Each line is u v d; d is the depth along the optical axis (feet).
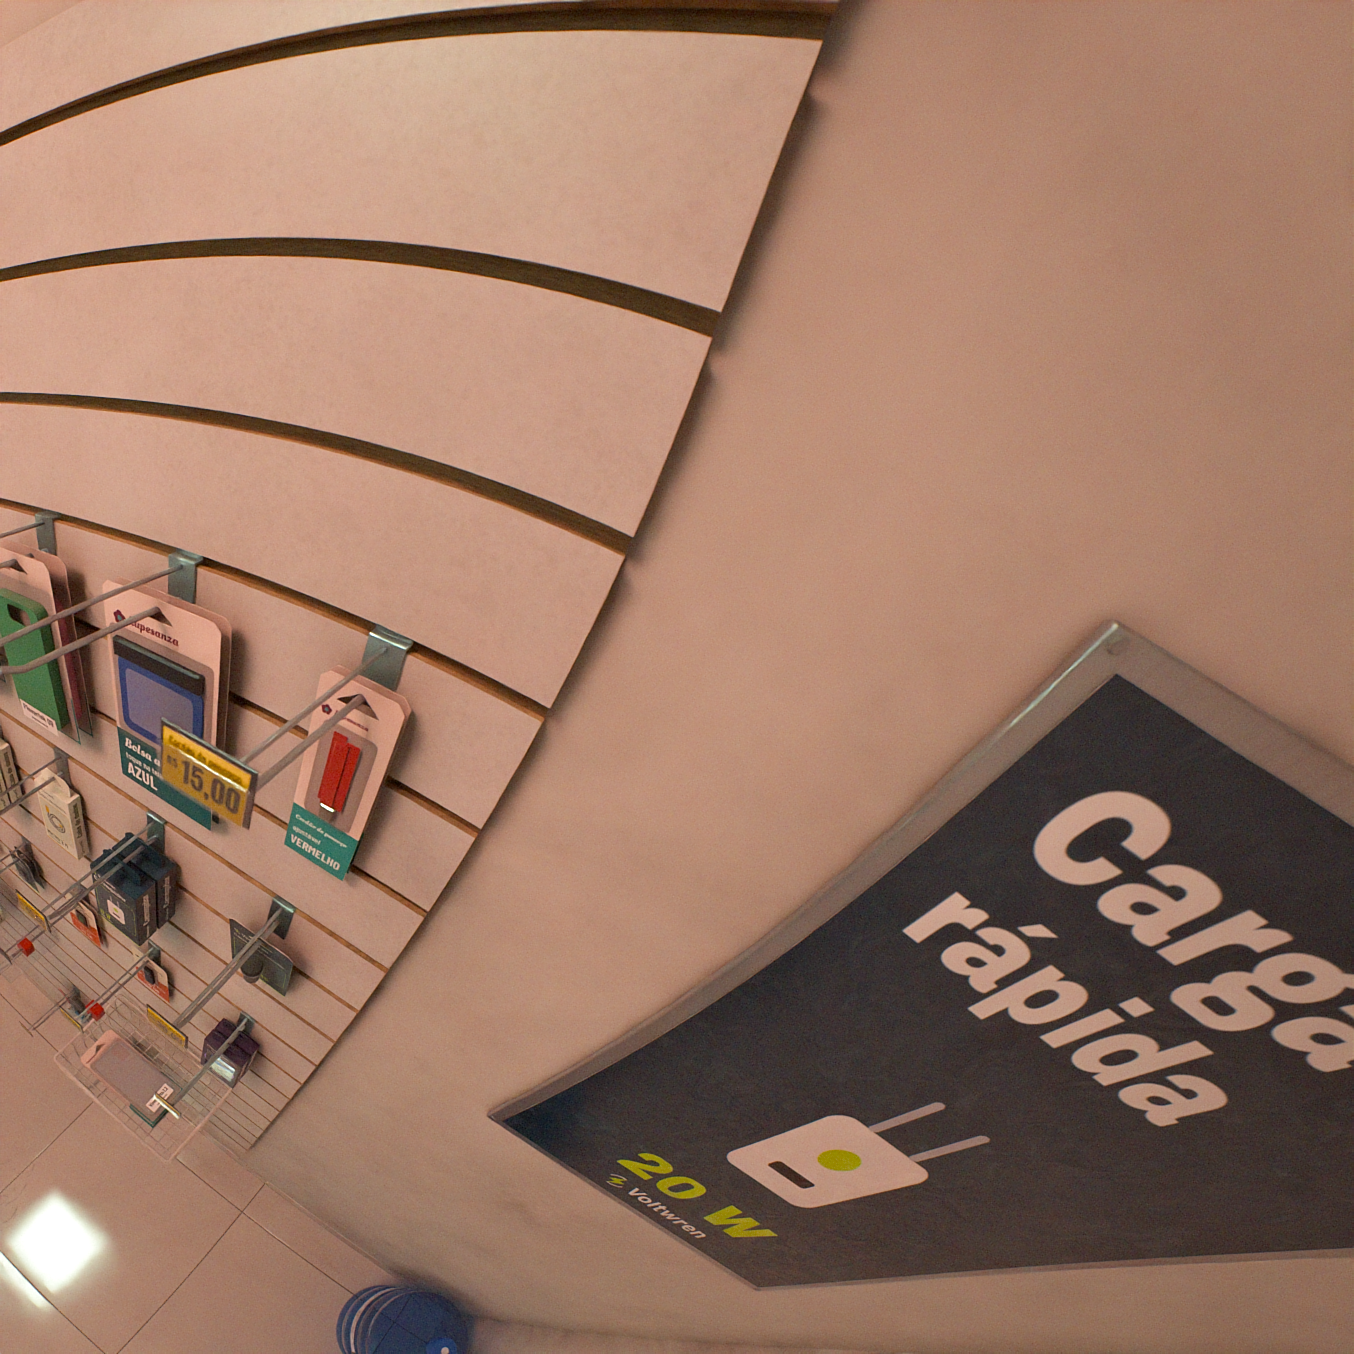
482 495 0.740
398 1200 2.963
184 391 0.930
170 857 2.112
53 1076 5.838
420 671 1.000
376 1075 2.179
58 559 1.404
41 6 0.481
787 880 0.710
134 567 1.334
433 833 1.208
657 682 0.741
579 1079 1.330
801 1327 1.097
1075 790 0.287
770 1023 0.817
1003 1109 0.452
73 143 0.647
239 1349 4.052
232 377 0.853
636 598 0.695
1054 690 0.278
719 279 0.336
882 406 0.311
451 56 0.320
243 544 1.088
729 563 0.562
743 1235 1.111
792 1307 1.096
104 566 1.402
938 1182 0.584
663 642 0.700
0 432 1.320
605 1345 2.186
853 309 0.277
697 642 0.659
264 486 0.969
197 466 1.032
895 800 0.511
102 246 0.791
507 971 1.354
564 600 0.737
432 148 0.419
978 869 0.419
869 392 0.313
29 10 0.493
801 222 0.259
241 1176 5.201
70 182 0.714
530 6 0.243
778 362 0.370
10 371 1.152
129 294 0.841
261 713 1.380
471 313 0.557
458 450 0.706
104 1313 4.245
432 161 0.432
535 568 0.740
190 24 0.412
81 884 2.987
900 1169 0.654
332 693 0.889
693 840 0.824
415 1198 2.764
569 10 0.237
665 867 0.894
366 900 1.501
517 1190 1.962
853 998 0.654
